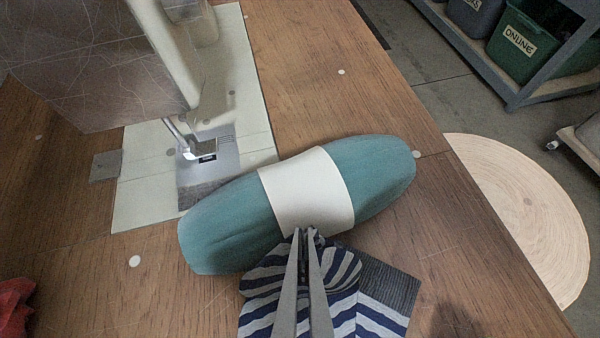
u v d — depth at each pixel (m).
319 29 0.411
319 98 0.331
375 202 0.194
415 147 0.287
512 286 0.211
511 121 1.249
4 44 0.118
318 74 0.355
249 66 0.370
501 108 1.294
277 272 0.166
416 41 1.602
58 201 0.268
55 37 0.122
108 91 0.154
